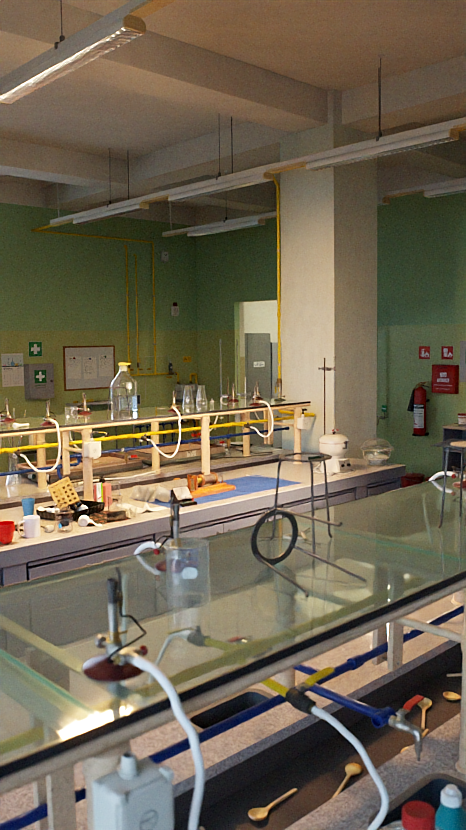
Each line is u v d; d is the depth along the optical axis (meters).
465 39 4.948
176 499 4.349
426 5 4.431
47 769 0.869
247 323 12.254
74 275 9.993
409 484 8.502
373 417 6.586
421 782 1.575
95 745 0.917
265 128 6.688
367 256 6.393
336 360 6.187
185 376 11.421
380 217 8.902
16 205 9.356
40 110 6.414
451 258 8.250
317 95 5.928
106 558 3.861
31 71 3.656
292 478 5.158
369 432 6.559
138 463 5.577
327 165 5.668
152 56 4.811
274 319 12.684
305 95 5.832
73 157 7.813
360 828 1.431
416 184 8.504
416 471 8.789
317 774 1.789
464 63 5.226
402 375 8.839
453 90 5.307
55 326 9.845
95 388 10.305
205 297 11.326
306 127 6.128
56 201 9.417
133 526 3.937
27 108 6.349
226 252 10.915
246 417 6.146
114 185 8.332
